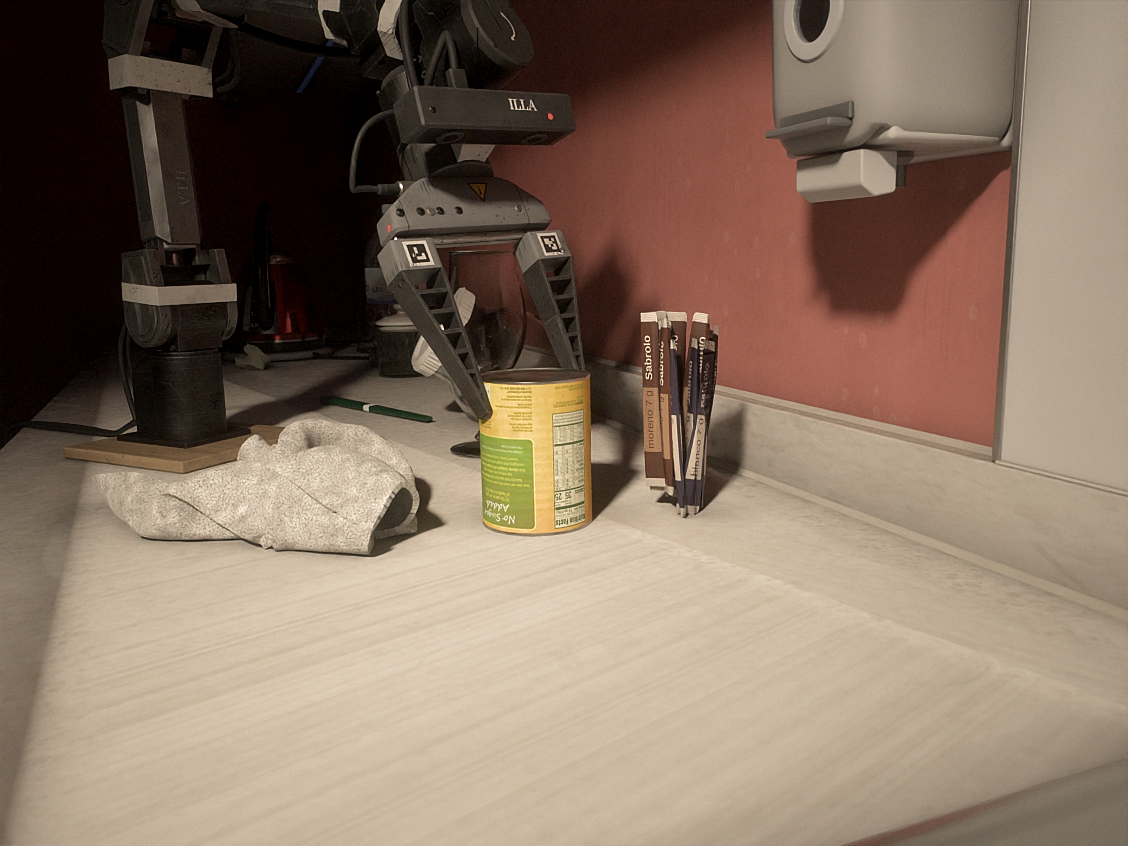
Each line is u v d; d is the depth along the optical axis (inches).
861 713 14.24
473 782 12.58
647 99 35.34
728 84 30.09
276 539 22.51
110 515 26.40
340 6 25.54
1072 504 18.58
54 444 37.14
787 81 20.45
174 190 33.45
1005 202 20.33
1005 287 19.70
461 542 23.23
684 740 13.55
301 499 22.37
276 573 21.19
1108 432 17.80
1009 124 19.40
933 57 18.19
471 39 23.43
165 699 15.16
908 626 17.50
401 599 19.41
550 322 25.85
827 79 19.21
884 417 24.53
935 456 21.97
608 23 37.91
